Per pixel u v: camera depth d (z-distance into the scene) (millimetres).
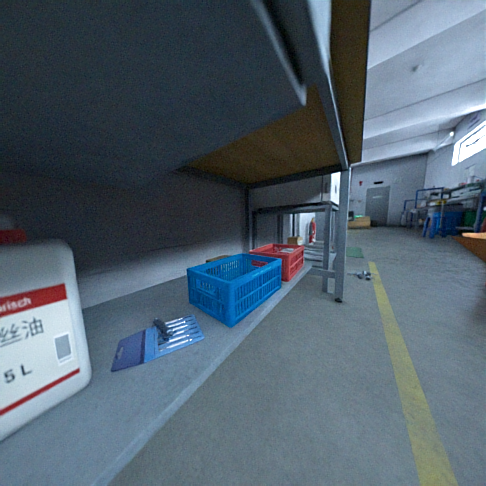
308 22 97
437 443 309
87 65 106
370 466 283
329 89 286
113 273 586
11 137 185
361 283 1077
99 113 151
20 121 158
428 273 1222
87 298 532
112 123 166
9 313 187
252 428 340
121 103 140
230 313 370
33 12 79
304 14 93
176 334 366
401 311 743
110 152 231
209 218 951
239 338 355
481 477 267
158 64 107
